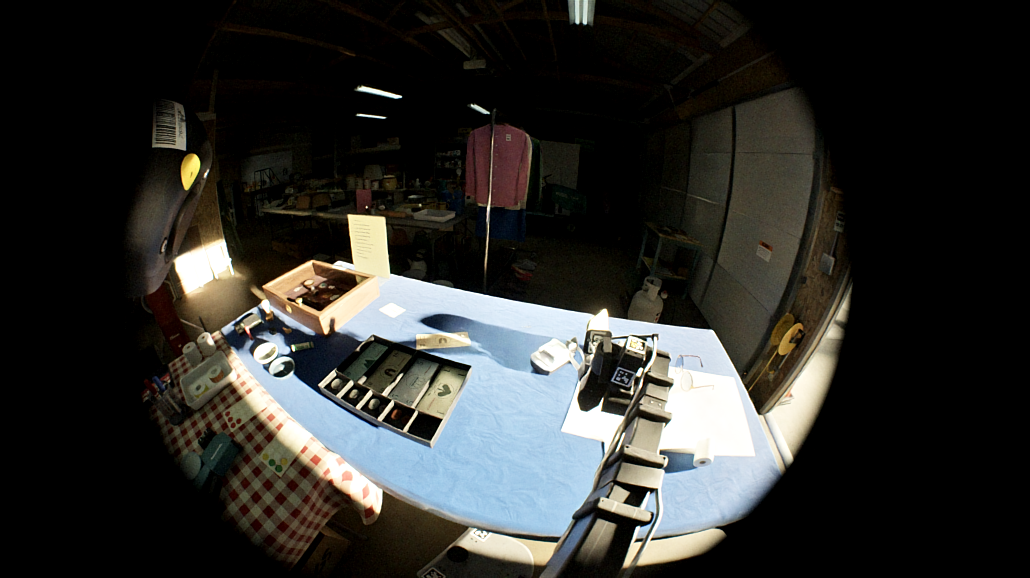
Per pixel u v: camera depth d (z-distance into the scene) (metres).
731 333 1.391
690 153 2.486
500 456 0.393
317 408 0.435
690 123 2.323
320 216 2.514
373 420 0.403
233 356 0.482
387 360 0.587
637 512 0.091
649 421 0.186
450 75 4.655
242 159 5.370
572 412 0.490
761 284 1.086
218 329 1.380
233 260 2.805
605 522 0.094
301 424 0.384
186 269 1.702
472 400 0.534
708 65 1.498
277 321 0.700
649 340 0.715
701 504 0.170
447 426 0.460
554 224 4.500
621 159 6.222
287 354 0.571
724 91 1.375
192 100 1.730
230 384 0.387
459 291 1.020
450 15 1.960
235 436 0.264
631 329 0.783
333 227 4.169
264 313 0.724
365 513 0.290
